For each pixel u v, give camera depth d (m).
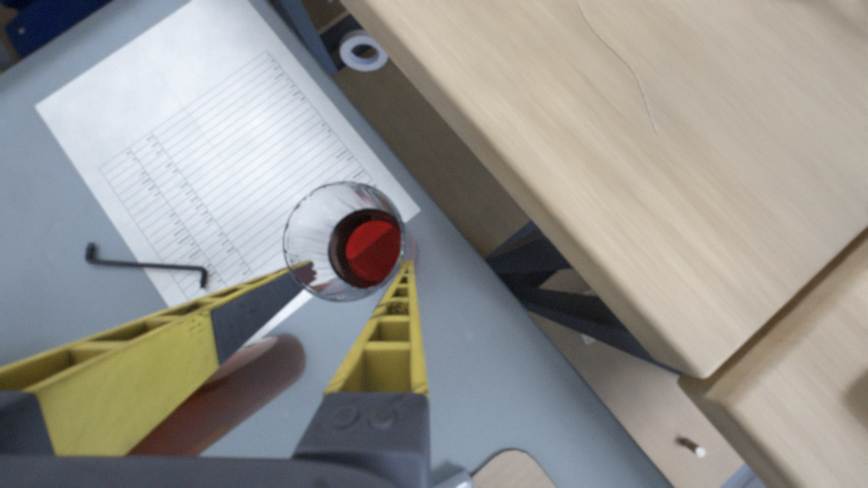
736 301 0.124
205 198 0.255
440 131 0.856
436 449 0.227
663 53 0.140
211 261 0.248
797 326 0.126
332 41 0.927
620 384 0.759
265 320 0.124
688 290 0.125
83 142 0.263
